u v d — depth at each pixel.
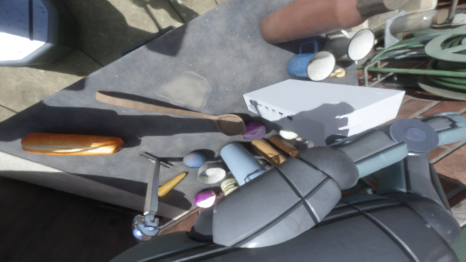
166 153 0.452
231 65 0.385
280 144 0.510
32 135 0.295
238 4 0.325
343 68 0.516
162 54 0.324
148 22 0.926
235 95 0.431
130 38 0.935
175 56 0.334
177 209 0.598
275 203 0.052
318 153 0.067
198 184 0.566
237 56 0.379
